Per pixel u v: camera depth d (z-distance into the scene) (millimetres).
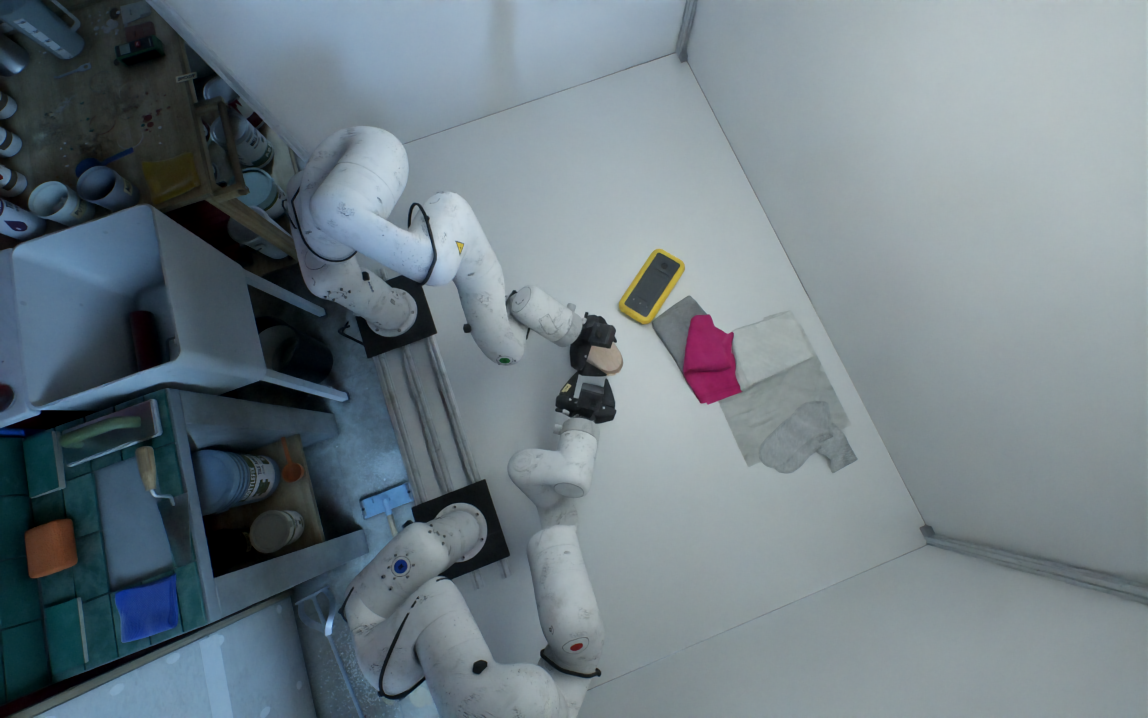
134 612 1057
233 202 1430
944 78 630
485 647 604
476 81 1130
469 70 1094
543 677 540
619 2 1071
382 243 579
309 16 861
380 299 950
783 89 944
